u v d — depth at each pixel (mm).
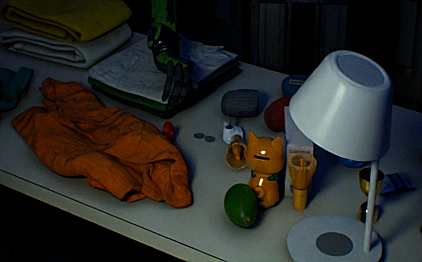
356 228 1799
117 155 1989
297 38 2637
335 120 1550
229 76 2377
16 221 2146
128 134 2016
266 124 2156
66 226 2985
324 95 1559
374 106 1546
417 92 3664
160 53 2194
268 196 1867
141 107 2228
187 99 2257
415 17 3504
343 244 1754
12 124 2174
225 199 1830
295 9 2598
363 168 2020
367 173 1841
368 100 1539
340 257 1720
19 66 2459
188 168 2020
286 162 1889
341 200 1913
